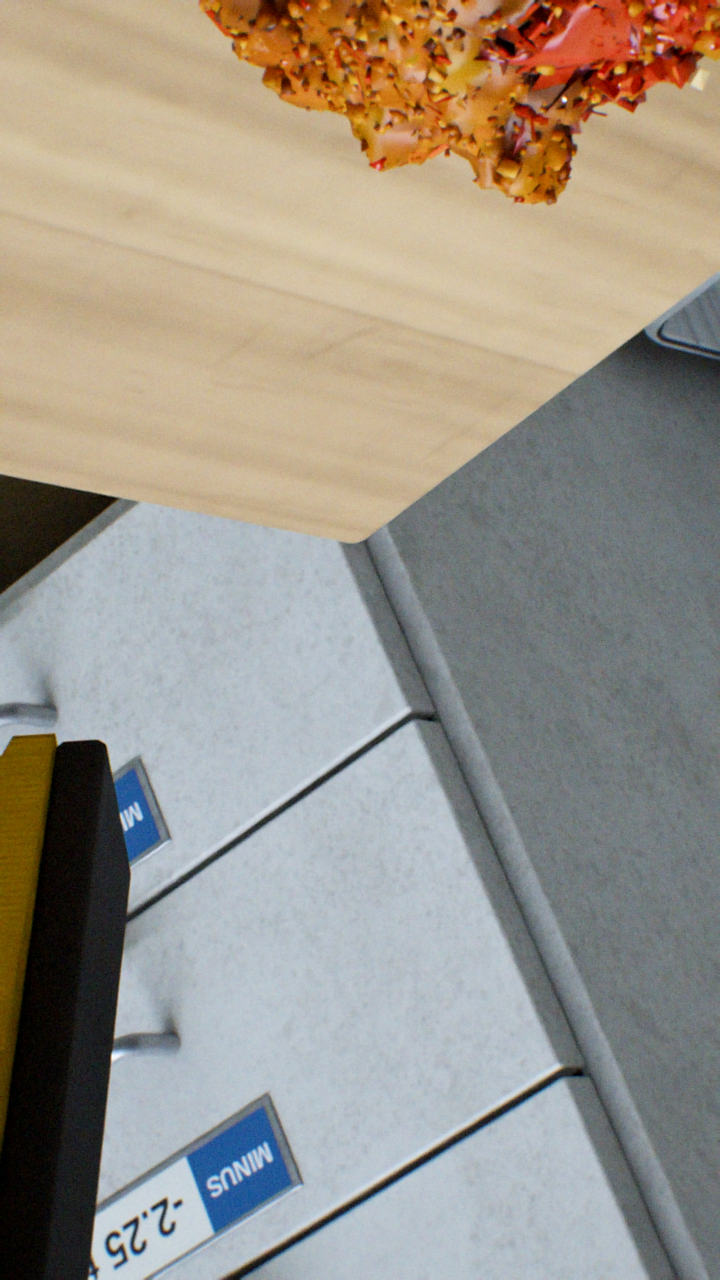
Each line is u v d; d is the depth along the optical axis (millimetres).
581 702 1516
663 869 1488
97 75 363
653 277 451
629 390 1734
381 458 468
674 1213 1349
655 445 1721
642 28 223
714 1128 1402
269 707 1475
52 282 396
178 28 361
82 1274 122
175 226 395
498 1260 1373
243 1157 1457
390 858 1427
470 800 1425
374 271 422
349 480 470
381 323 434
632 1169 1363
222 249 404
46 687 1557
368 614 1447
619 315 457
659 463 1713
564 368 464
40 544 1781
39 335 406
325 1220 1440
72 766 134
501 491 1569
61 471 437
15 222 382
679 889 1489
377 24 228
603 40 223
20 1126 119
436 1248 1393
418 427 464
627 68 230
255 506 466
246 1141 1457
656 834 1501
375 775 1436
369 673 1443
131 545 1534
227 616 1495
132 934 1510
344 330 432
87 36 356
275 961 1459
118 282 402
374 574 1468
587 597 1575
